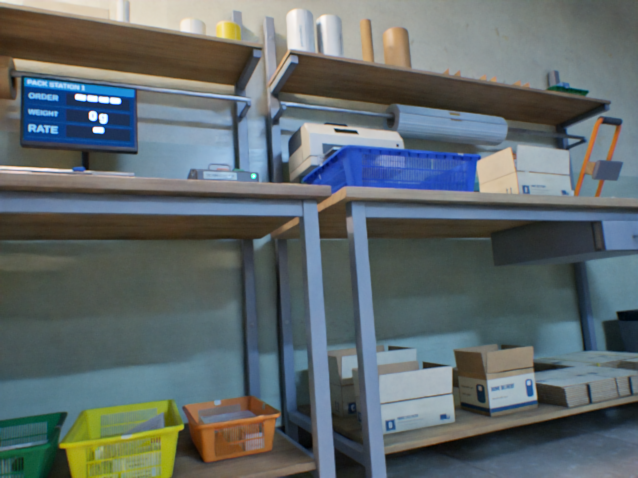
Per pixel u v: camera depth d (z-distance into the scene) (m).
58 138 1.475
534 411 1.470
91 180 0.986
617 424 1.882
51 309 1.577
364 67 1.848
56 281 1.594
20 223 1.270
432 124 2.048
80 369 1.584
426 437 1.270
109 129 1.538
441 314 2.181
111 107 1.550
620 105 2.925
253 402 1.482
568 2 2.875
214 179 1.405
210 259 1.806
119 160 1.730
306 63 1.789
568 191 1.598
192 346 1.734
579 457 1.540
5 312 1.525
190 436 1.447
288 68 1.757
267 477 1.086
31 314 1.552
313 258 1.189
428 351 2.125
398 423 1.345
